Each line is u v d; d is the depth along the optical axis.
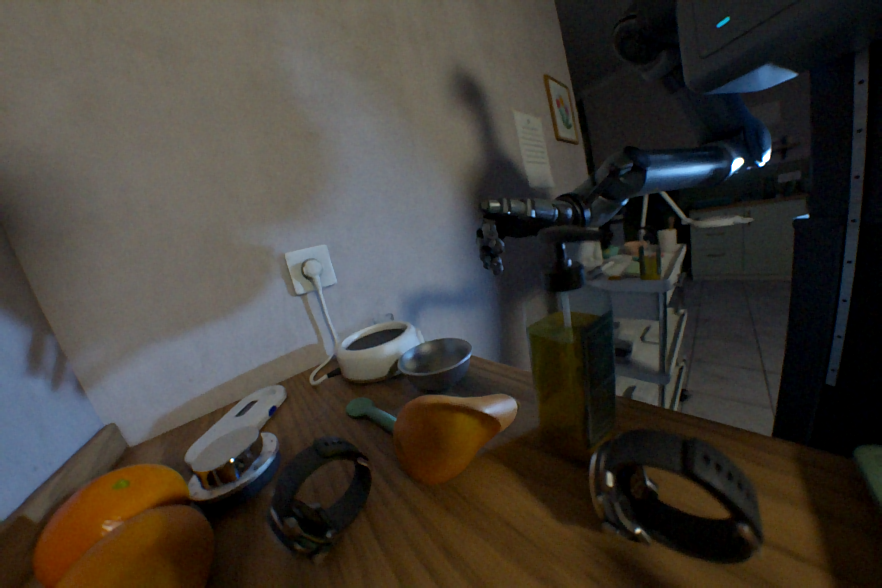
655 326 0.989
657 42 0.345
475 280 0.746
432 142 0.644
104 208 0.284
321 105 0.465
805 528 0.100
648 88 2.614
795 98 1.841
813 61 0.232
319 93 0.461
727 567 0.097
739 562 0.089
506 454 0.197
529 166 0.930
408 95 0.593
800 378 0.359
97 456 0.242
